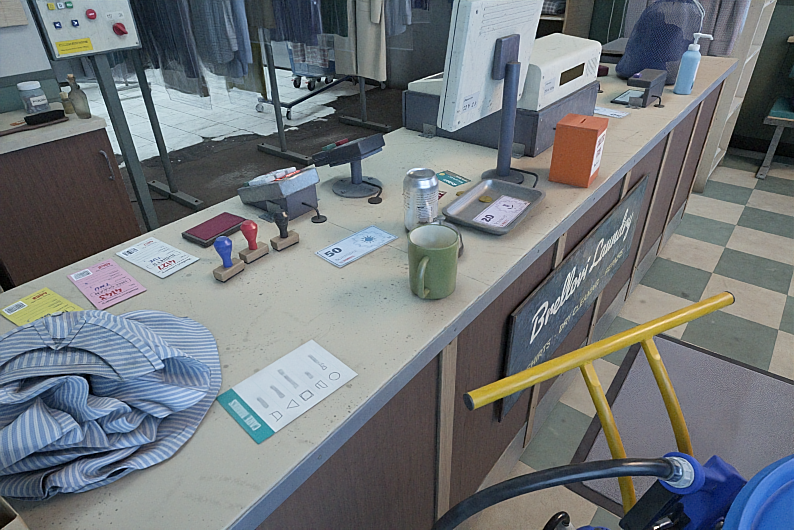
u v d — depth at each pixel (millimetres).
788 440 1624
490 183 1130
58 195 1746
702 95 1805
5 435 486
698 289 2339
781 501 524
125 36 2115
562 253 1158
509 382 668
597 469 508
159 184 3417
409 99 1464
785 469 542
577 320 1462
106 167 1841
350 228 997
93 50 2040
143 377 575
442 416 899
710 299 809
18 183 1643
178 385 588
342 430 597
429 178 911
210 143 4283
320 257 907
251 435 578
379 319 753
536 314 1122
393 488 851
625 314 2197
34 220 1713
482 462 1221
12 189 1635
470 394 651
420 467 916
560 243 1121
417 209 934
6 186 1620
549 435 1671
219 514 500
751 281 2382
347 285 831
